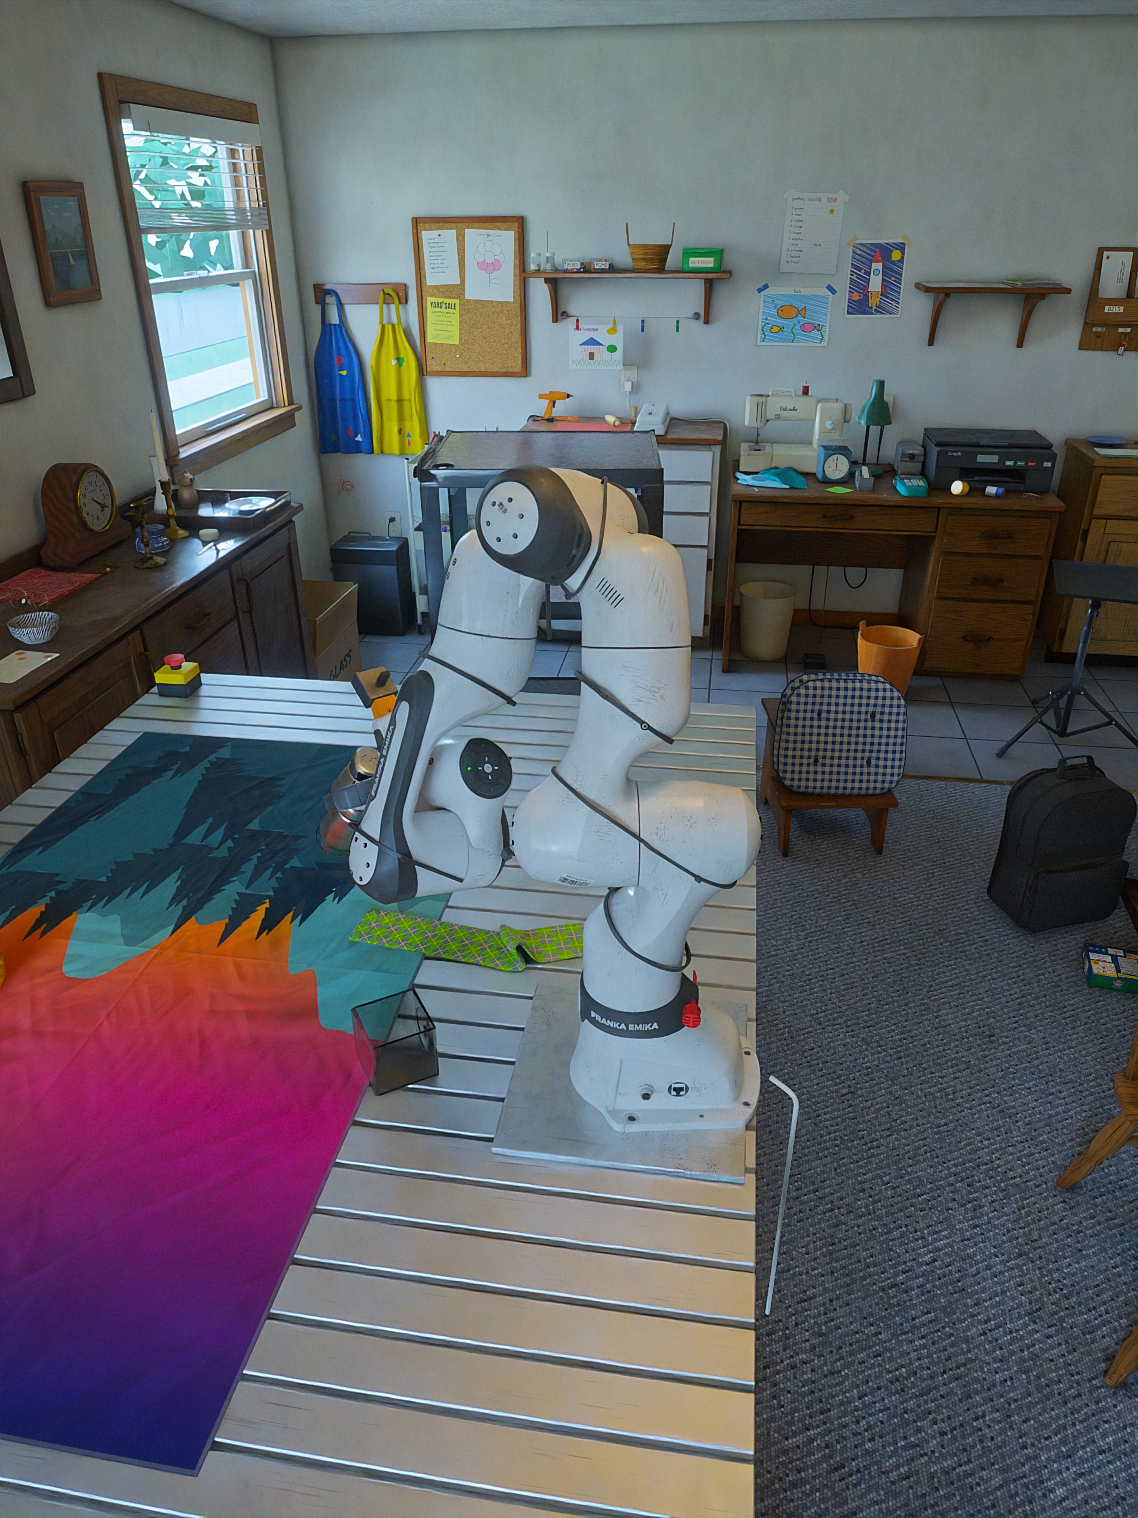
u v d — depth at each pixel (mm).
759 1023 2388
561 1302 980
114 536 2844
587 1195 1078
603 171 3928
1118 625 4049
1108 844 2610
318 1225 1043
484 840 1155
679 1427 866
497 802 1145
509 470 976
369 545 4428
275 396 4209
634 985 1087
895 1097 2185
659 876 1023
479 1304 966
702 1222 1044
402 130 3962
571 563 984
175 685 2169
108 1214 1054
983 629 3920
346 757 1937
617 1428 865
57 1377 903
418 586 4463
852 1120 2131
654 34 3695
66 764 1922
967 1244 1870
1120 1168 2014
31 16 2575
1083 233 3786
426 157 3995
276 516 3120
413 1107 1182
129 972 1393
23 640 2197
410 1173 1106
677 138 3840
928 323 4009
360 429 4531
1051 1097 2179
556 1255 1012
